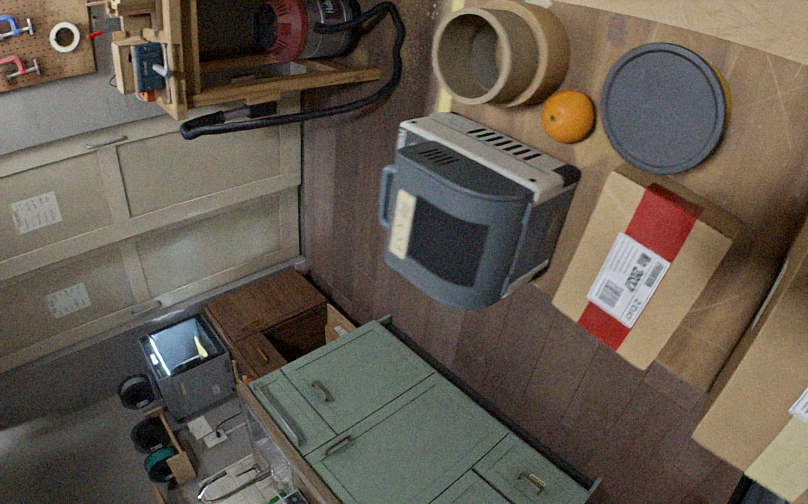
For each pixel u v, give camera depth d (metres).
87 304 2.036
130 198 1.947
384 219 0.481
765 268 0.318
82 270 1.948
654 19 0.328
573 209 0.454
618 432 1.481
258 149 2.326
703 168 0.339
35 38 1.320
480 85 0.434
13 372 1.828
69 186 1.713
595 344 1.465
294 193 2.669
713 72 0.245
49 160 1.597
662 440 1.343
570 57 0.400
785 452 0.247
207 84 1.937
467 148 0.432
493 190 0.367
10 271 1.647
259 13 1.626
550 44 0.373
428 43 1.604
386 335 2.199
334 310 2.579
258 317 2.432
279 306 2.525
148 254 2.179
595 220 0.378
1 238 1.571
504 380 1.866
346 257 2.516
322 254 2.717
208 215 2.328
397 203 0.431
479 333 1.897
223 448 2.145
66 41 1.408
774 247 0.308
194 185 2.160
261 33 1.675
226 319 2.389
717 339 0.368
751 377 0.261
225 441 2.182
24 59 1.325
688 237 0.317
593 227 0.381
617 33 0.358
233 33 1.900
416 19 1.606
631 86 0.293
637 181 0.341
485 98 0.380
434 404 1.874
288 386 1.877
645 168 0.304
